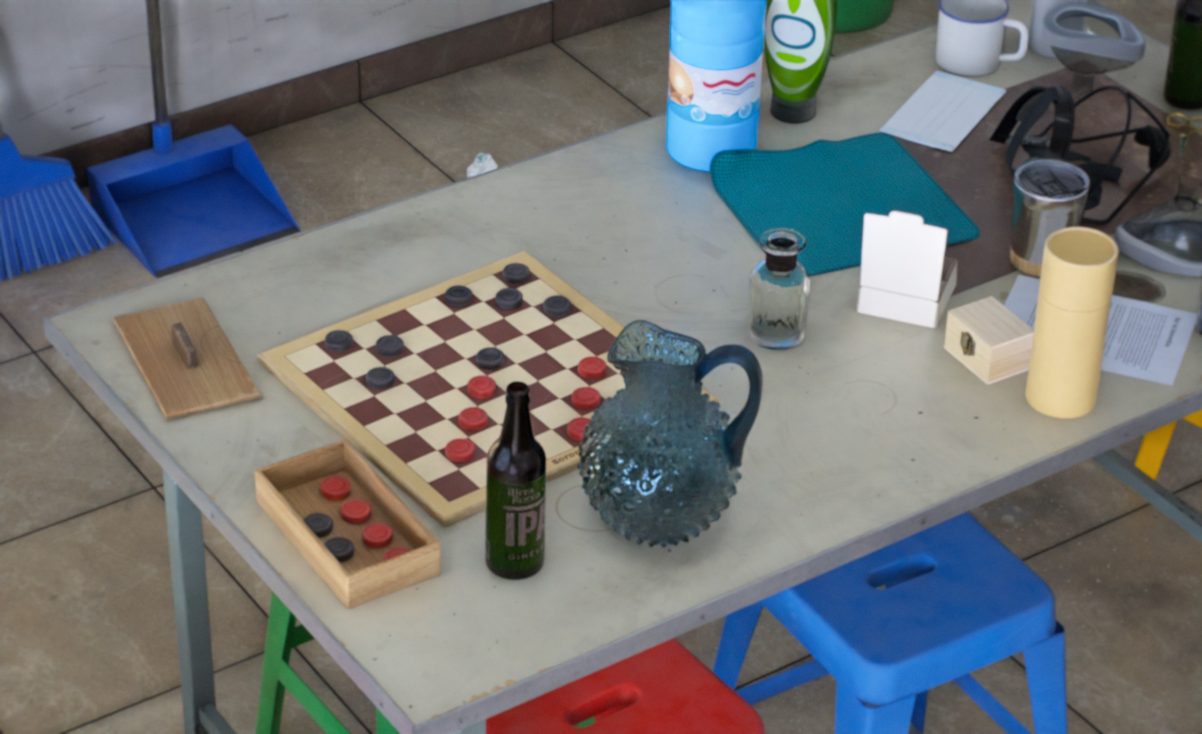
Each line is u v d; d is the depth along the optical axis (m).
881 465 3.072
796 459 3.077
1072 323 3.072
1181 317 3.305
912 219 3.217
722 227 3.441
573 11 5.285
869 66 3.757
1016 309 3.312
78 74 4.757
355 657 2.809
